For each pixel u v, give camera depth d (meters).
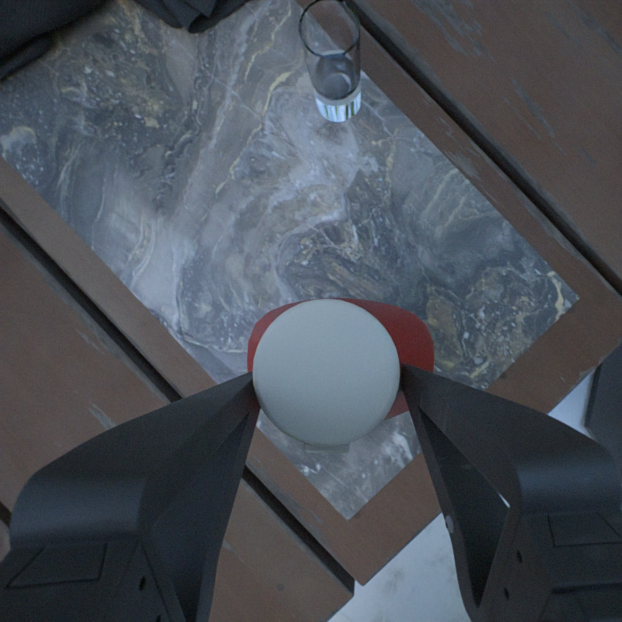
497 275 0.297
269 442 0.297
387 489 0.296
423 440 0.126
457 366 0.296
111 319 0.298
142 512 0.066
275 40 0.299
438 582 0.348
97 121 0.299
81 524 0.065
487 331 0.296
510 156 0.298
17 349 0.298
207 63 0.299
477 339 0.296
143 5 0.294
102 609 0.057
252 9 0.299
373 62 0.299
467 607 0.099
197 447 0.087
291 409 0.118
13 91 0.299
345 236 0.297
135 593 0.064
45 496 0.065
